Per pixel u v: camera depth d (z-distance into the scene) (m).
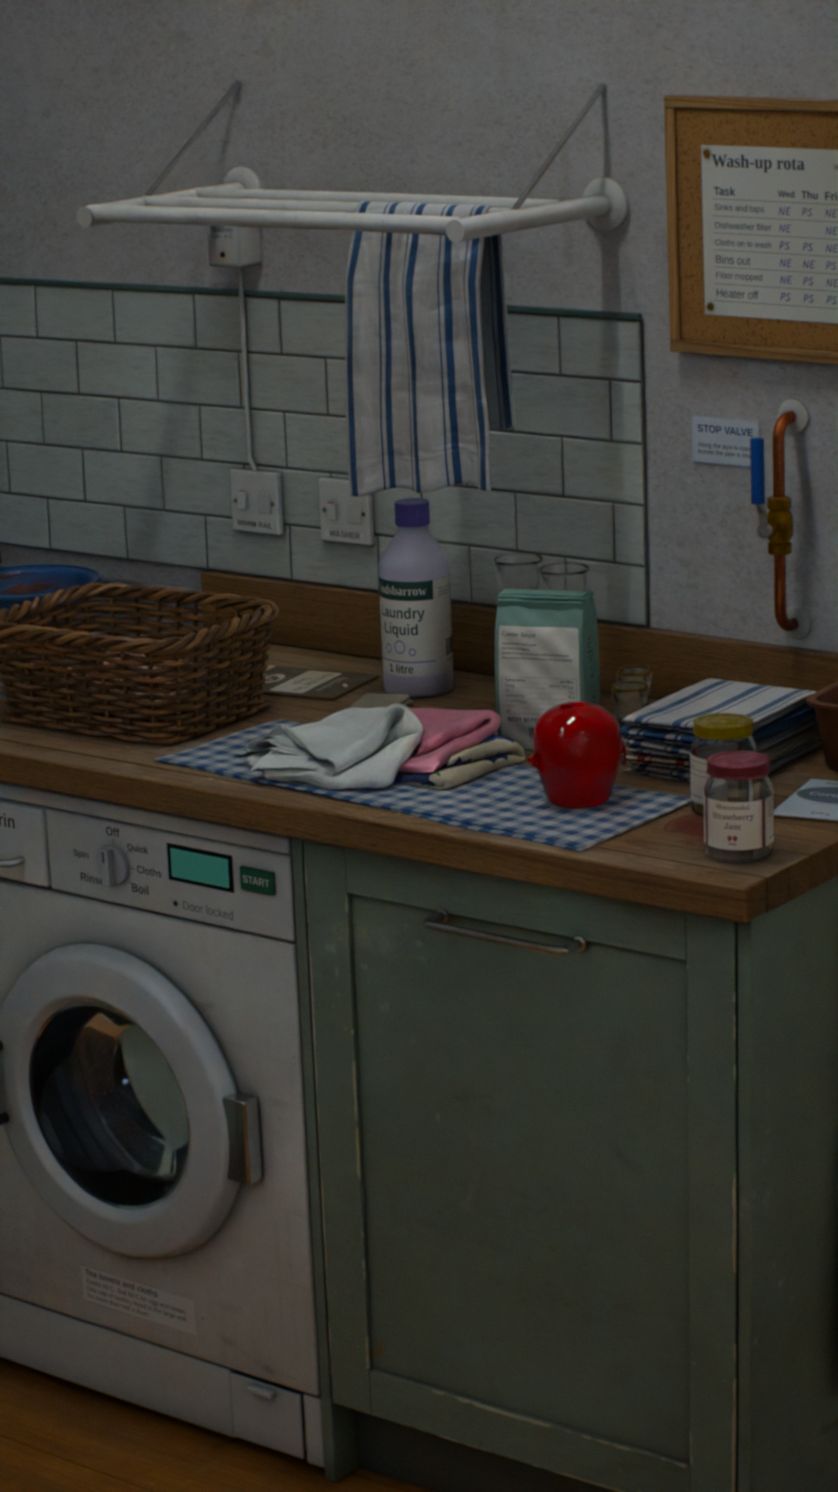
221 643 4.024
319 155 4.272
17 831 4.062
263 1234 3.973
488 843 3.563
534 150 4.059
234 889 3.858
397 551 4.143
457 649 4.305
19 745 4.032
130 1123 4.362
